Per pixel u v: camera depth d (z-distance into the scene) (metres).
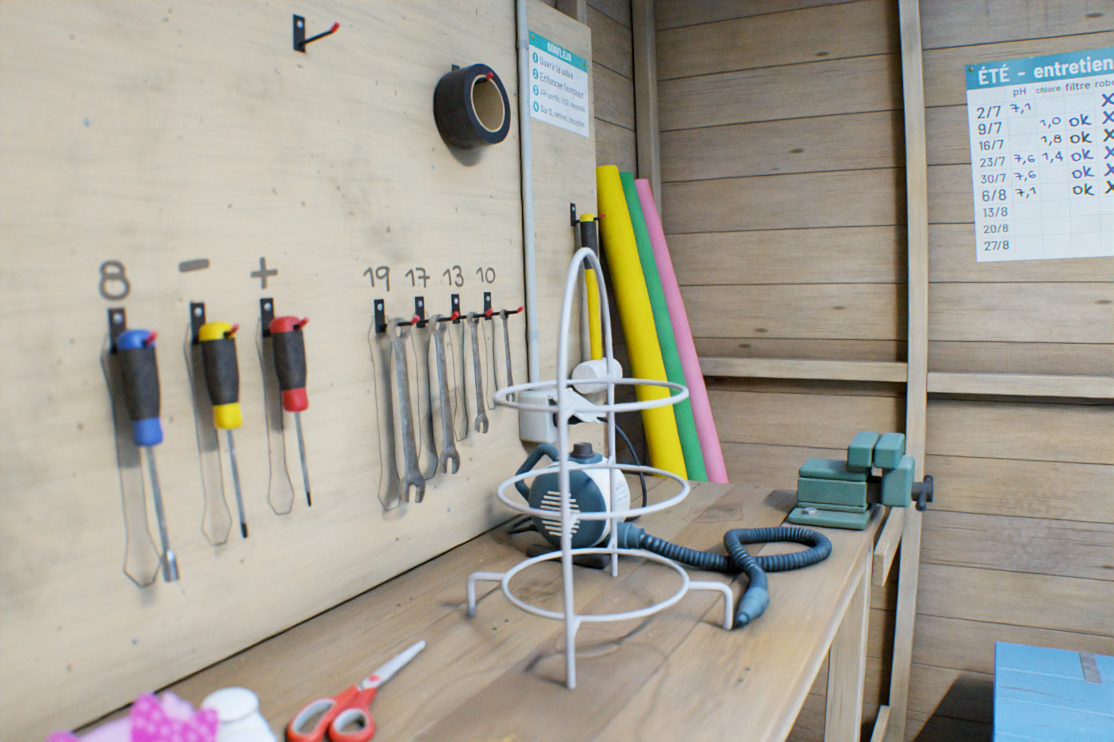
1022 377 1.444
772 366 1.701
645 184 1.714
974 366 1.530
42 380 0.617
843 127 1.609
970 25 1.453
